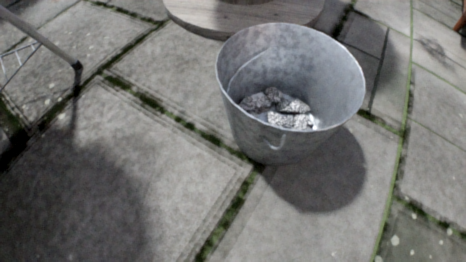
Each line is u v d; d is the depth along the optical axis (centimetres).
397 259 39.7
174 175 48.5
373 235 42.5
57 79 63.3
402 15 93.9
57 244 38.8
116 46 71.7
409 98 64.1
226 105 38.2
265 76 57.0
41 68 66.3
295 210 45.3
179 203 45.3
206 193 46.7
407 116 60.2
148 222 42.9
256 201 46.2
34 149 50.0
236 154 52.1
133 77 63.8
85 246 39.4
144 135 53.6
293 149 38.8
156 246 40.6
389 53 75.3
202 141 53.2
